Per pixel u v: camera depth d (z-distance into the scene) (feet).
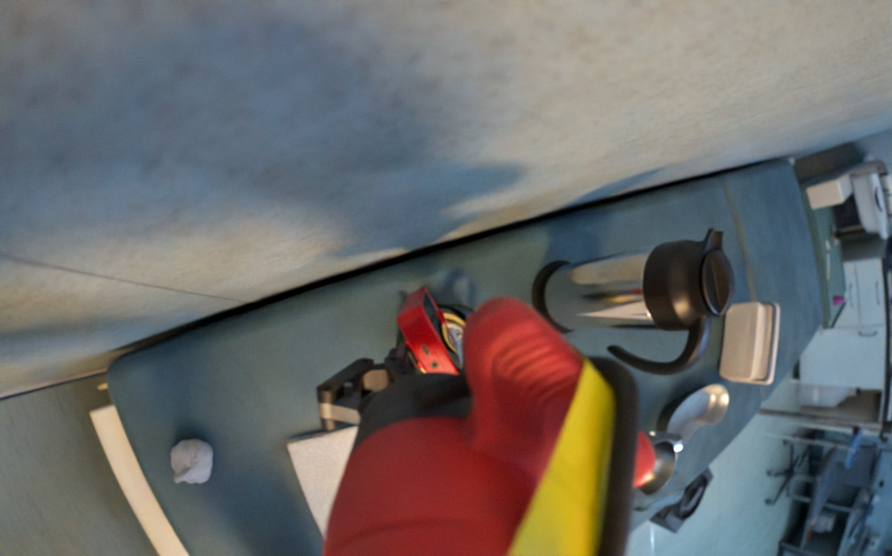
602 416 0.342
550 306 1.629
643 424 1.896
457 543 0.233
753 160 2.465
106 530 1.227
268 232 0.563
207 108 0.200
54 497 0.964
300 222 0.579
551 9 0.211
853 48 0.262
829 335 5.262
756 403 2.323
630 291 1.147
